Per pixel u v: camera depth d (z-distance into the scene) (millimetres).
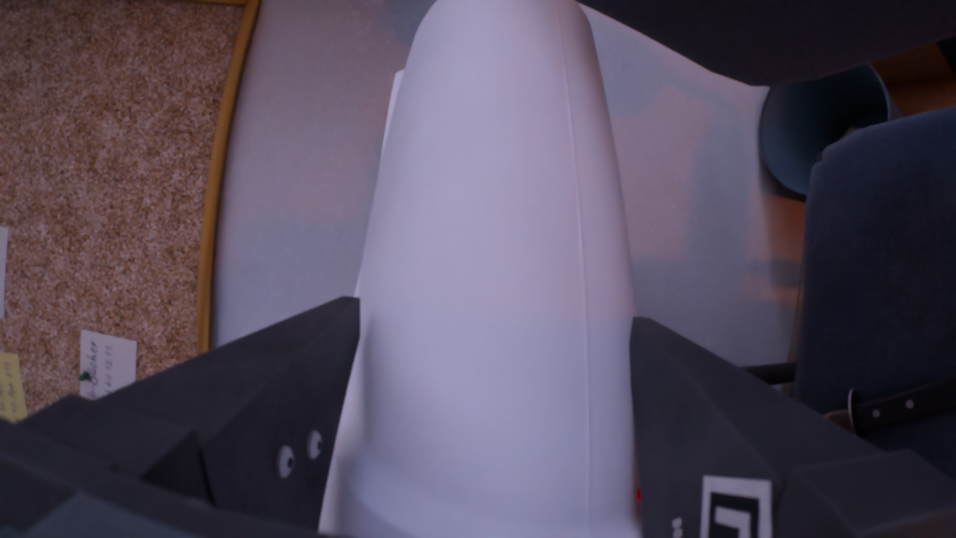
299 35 441
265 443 64
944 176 270
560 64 151
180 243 407
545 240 115
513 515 86
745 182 717
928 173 285
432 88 150
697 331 697
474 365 99
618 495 97
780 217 768
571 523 87
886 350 319
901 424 291
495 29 153
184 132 397
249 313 452
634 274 634
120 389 55
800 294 808
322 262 478
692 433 74
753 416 64
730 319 728
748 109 712
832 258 388
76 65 335
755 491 50
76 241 359
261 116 437
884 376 317
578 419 98
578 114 144
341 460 110
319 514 87
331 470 115
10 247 325
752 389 74
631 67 605
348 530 93
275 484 67
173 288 408
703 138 669
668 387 88
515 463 90
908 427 284
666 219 649
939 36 188
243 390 62
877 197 338
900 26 197
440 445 94
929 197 284
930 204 284
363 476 102
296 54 443
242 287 447
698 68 657
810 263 417
